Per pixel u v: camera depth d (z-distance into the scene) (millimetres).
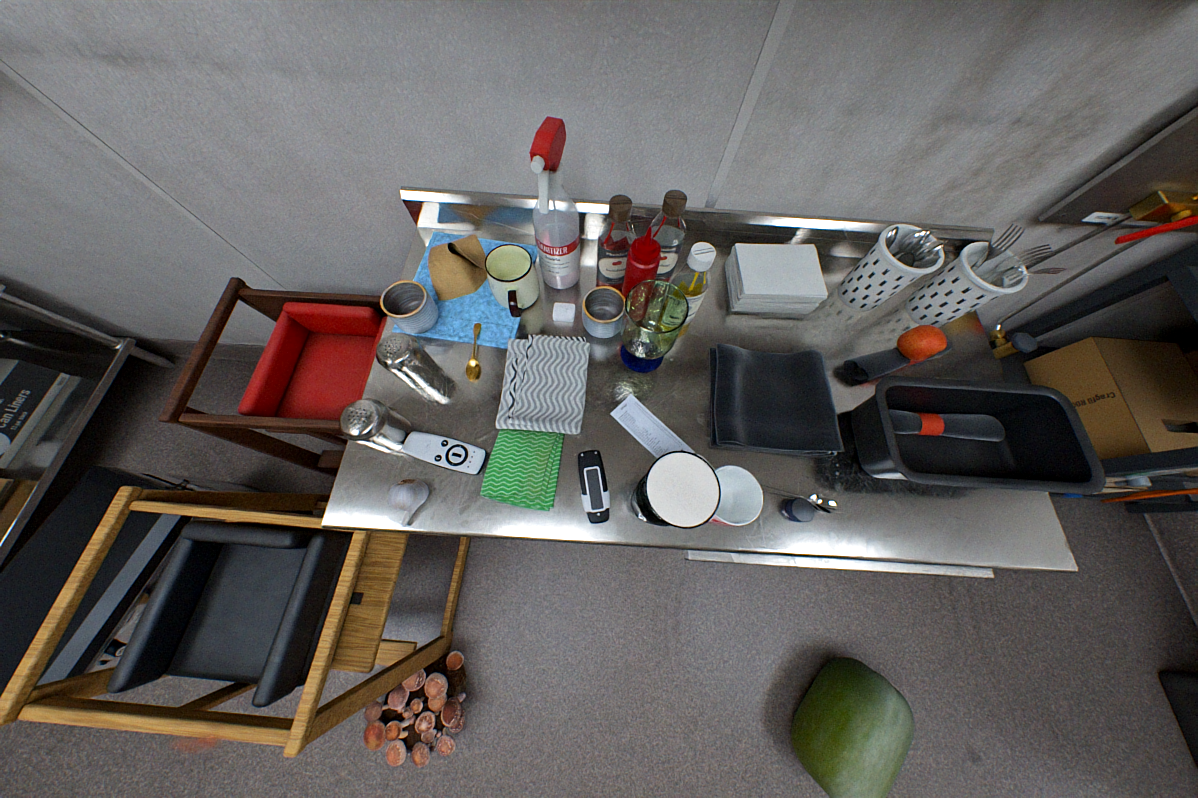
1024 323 1043
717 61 511
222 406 1504
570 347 673
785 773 1132
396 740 1019
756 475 601
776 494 591
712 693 1201
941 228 716
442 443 582
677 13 466
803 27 472
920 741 1173
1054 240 765
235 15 493
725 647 1250
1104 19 449
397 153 666
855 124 577
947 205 702
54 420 1260
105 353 1359
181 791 1069
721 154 634
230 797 1068
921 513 588
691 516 383
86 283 1122
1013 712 1210
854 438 631
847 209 723
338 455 1182
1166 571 1392
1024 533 582
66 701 607
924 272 603
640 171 672
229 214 827
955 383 565
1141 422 849
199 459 1422
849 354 694
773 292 666
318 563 713
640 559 1344
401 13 481
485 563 1321
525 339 681
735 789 1113
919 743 1171
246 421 772
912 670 1244
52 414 1268
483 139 633
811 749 1018
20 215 867
